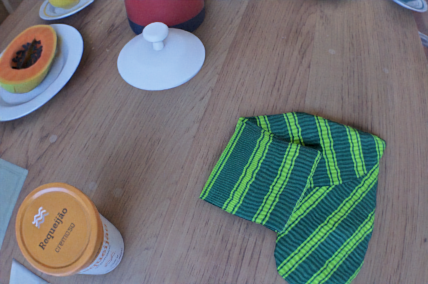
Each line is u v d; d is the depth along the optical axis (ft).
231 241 0.955
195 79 1.250
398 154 1.090
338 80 1.253
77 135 1.134
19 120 1.173
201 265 0.920
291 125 1.116
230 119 1.161
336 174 1.024
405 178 1.042
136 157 1.091
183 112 1.176
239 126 1.080
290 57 1.309
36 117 1.178
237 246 0.948
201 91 1.221
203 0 1.307
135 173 1.063
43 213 0.681
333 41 1.367
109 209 1.002
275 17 1.439
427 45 4.053
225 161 1.023
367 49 1.352
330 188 1.016
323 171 1.032
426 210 0.977
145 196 1.025
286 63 1.292
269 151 1.051
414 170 1.056
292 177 0.985
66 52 1.296
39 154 1.097
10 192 1.017
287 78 1.253
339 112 1.177
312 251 0.914
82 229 0.666
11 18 1.570
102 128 1.147
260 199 0.973
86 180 1.049
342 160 1.044
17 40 1.205
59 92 1.235
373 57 1.328
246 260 0.926
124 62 1.002
